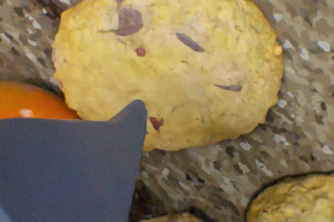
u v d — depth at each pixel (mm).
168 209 326
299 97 275
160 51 239
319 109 276
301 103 276
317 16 252
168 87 246
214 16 237
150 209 328
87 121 116
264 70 249
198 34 237
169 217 297
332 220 280
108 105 257
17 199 78
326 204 281
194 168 308
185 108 251
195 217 304
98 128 118
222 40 238
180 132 258
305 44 260
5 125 90
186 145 266
